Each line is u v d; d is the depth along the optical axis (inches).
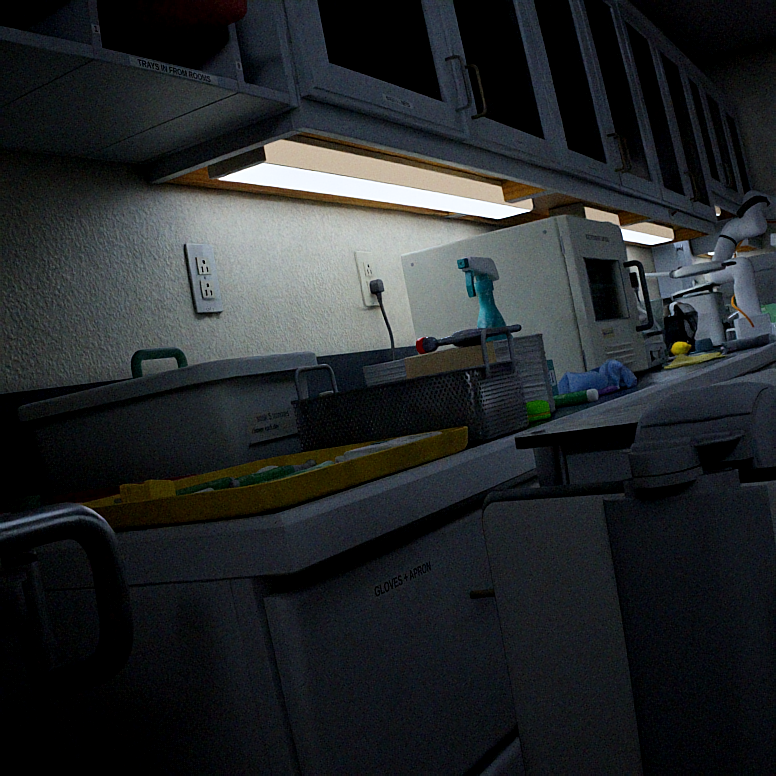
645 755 24.61
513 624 28.14
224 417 43.68
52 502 45.53
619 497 24.64
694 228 151.28
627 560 24.21
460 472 36.80
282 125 58.58
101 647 23.70
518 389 44.98
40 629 25.04
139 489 32.07
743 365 91.15
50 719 24.94
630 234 143.52
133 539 29.93
